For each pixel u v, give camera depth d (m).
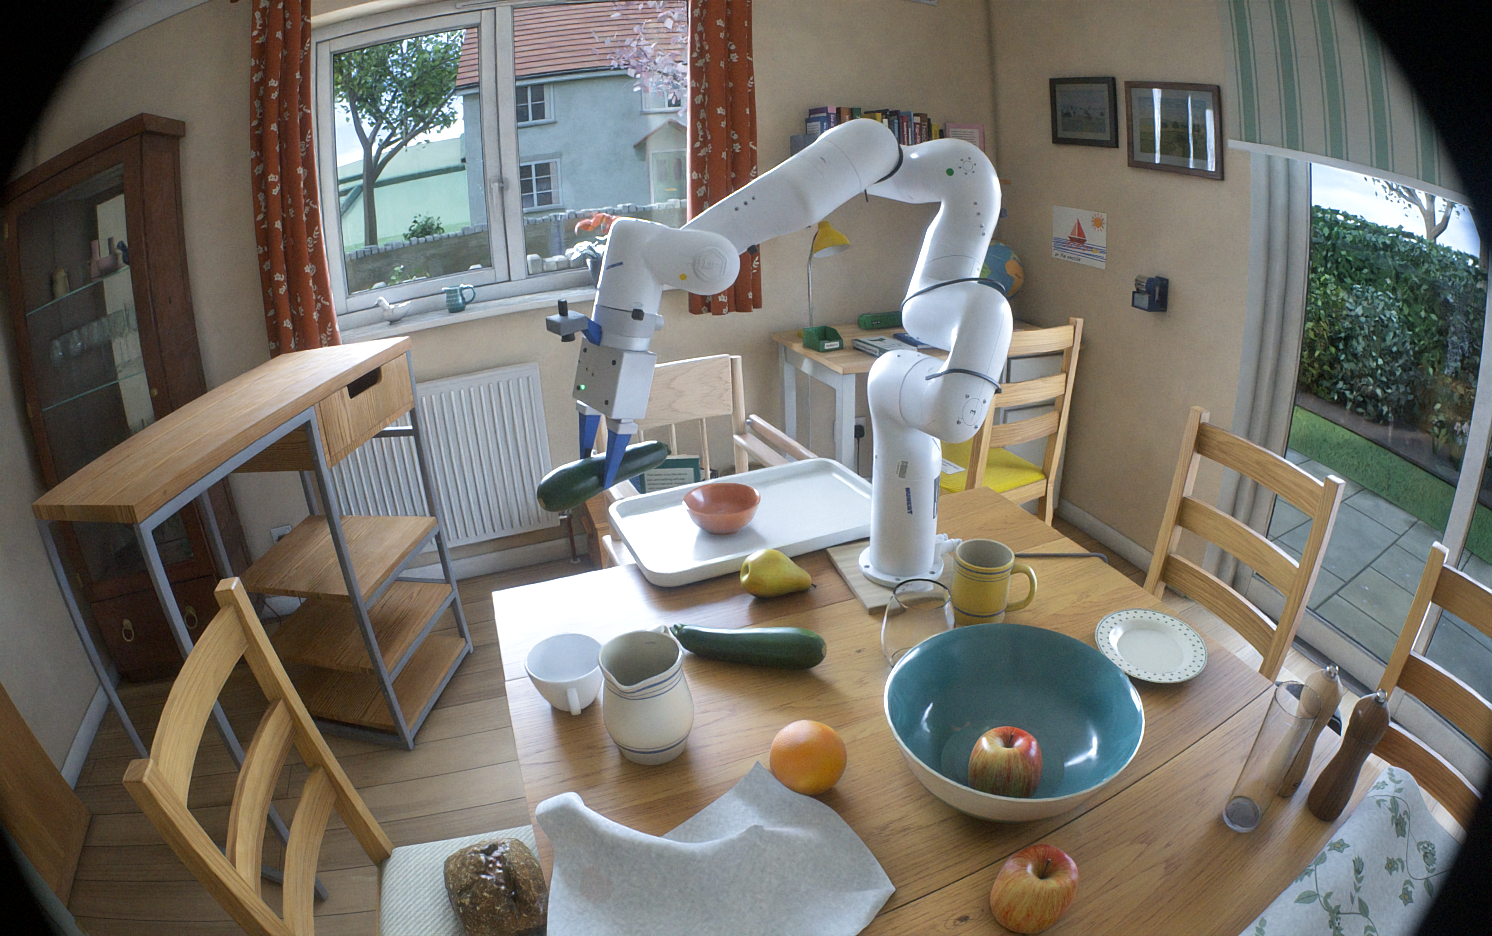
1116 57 1.910
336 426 1.486
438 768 1.734
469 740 1.837
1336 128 1.184
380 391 1.667
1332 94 1.144
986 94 2.573
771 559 1.006
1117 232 2.213
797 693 0.850
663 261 0.792
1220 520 1.135
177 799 0.472
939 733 0.744
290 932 0.571
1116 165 2.111
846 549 1.129
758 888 0.585
